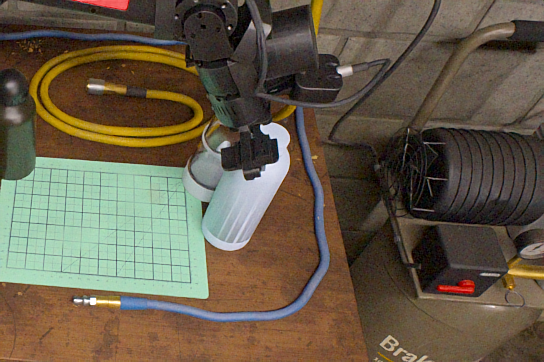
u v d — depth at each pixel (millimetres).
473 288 1061
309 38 622
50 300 913
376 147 1445
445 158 1061
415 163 1113
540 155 1053
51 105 1099
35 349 872
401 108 1347
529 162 1049
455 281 1050
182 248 957
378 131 1406
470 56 1229
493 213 1075
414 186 1145
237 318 886
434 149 1093
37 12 1249
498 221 1093
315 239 969
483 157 1050
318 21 826
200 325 891
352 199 1595
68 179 1028
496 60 1231
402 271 1192
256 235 973
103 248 957
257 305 908
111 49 1184
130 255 950
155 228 977
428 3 1149
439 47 1220
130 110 1115
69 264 942
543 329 1858
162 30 643
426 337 1208
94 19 1249
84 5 643
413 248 1141
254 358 865
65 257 949
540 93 1289
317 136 1082
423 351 1239
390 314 1243
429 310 1164
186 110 1115
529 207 1056
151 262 944
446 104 1328
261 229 979
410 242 1148
